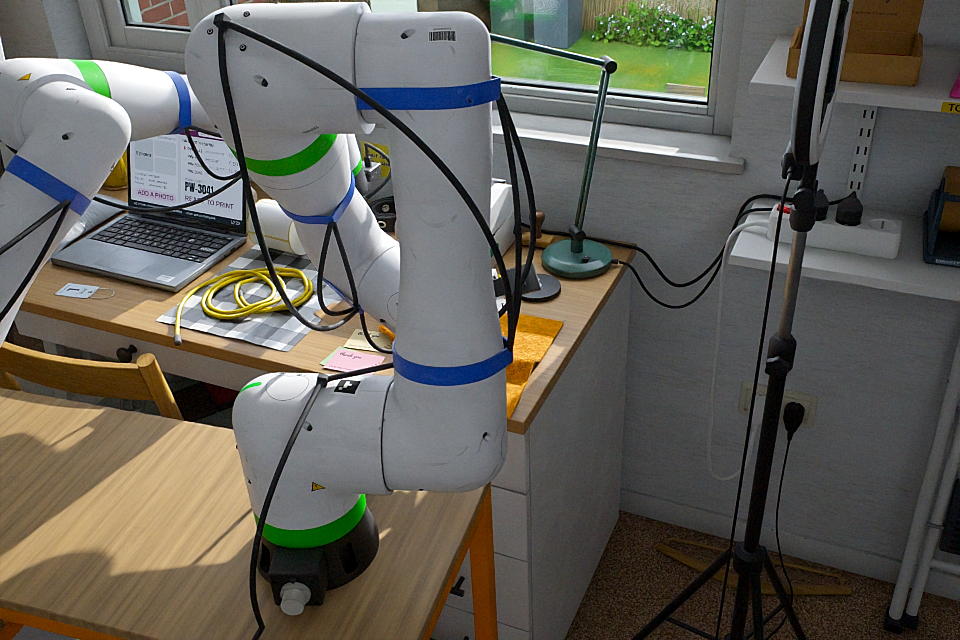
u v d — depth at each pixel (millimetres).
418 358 986
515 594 1633
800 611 1998
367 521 1172
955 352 1695
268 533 1114
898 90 1323
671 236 1851
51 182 1174
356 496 1124
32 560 1200
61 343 1804
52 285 1793
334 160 1038
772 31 1579
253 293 1732
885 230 1523
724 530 2167
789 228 1540
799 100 1000
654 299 1779
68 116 1181
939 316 1713
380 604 1118
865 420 1884
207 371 1666
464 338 975
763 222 1578
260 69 874
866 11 1403
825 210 1517
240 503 1272
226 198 1900
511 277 1403
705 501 2161
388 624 1093
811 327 1828
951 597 2004
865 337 1793
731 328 1902
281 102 887
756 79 1385
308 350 1573
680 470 2145
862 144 1601
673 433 2098
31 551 1213
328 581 1134
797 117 1014
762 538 2133
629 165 1810
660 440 2124
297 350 1574
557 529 1711
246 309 1667
